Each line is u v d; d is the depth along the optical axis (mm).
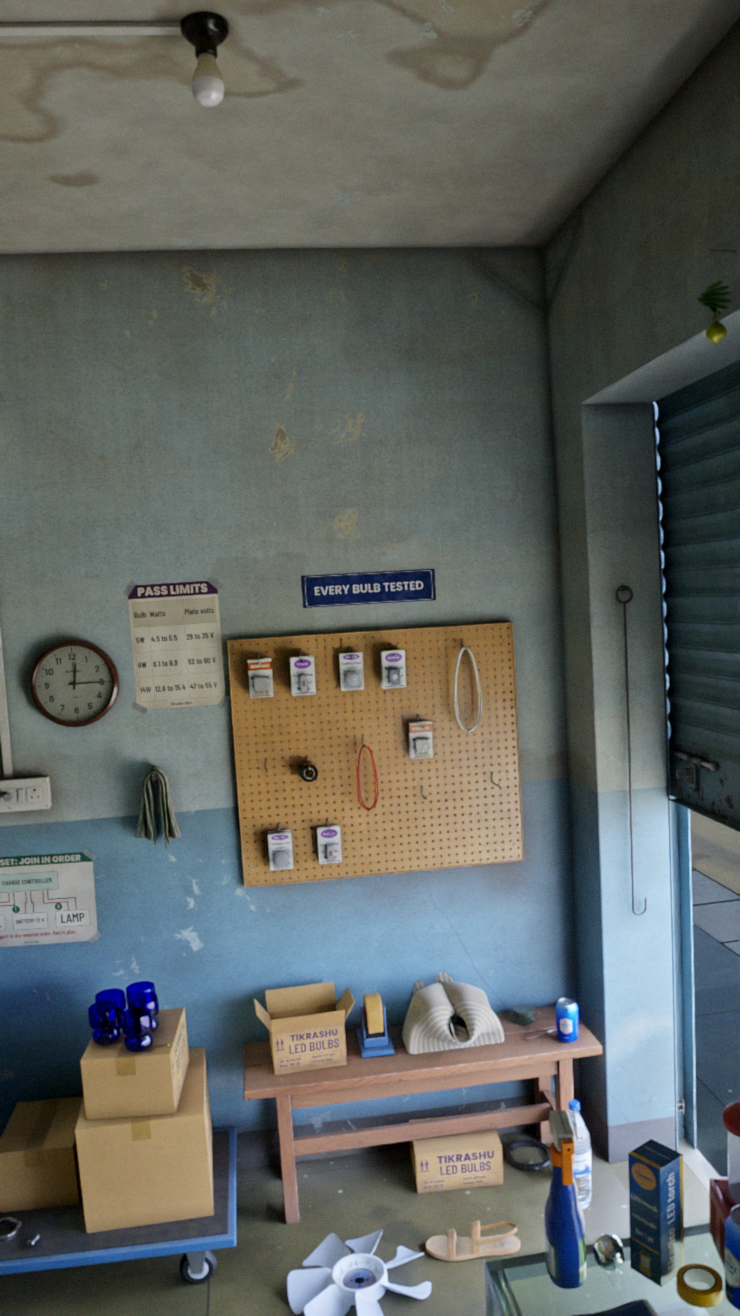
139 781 2865
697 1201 2680
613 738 2810
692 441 2616
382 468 2912
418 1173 2807
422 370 2911
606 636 2787
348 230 2719
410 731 2913
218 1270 2513
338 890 2974
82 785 2841
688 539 2682
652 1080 2899
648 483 2777
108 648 2828
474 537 2967
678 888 2947
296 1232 2660
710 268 1935
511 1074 2782
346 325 2869
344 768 2927
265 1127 2988
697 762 2658
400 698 2939
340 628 2924
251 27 1701
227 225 2627
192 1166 2479
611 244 2422
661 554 2796
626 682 2777
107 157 2172
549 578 3010
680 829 2920
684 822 2890
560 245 2788
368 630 2937
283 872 2920
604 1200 2719
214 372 2822
